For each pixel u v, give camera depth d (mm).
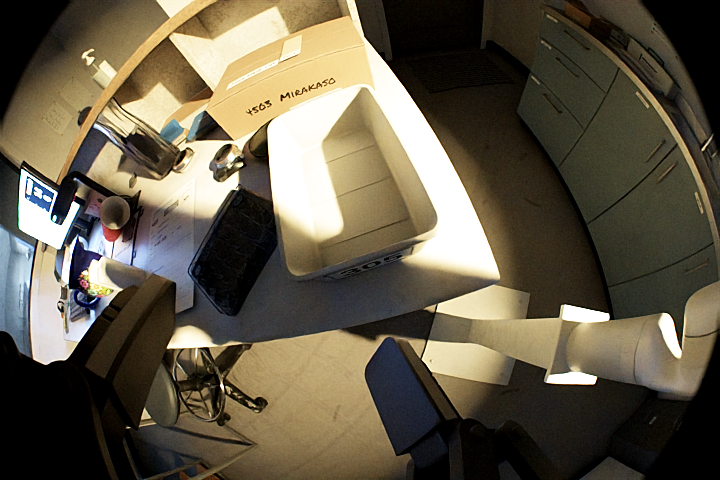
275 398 1012
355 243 213
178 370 1190
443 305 982
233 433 950
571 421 576
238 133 306
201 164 326
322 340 1067
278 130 226
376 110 204
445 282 186
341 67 239
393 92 273
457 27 1382
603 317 240
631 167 407
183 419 1056
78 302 228
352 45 212
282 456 882
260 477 837
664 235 278
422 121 245
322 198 237
